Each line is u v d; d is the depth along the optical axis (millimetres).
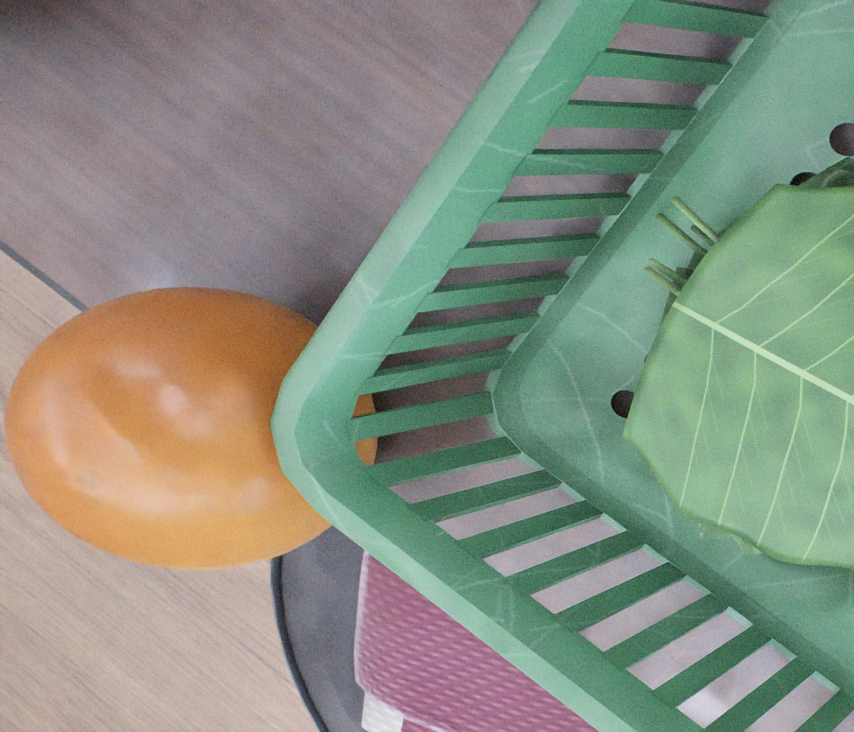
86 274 482
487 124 349
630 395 420
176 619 1554
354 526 395
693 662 436
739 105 380
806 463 371
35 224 484
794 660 409
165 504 402
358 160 432
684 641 435
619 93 397
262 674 1531
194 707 1579
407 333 388
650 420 384
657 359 379
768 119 380
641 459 421
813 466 371
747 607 414
